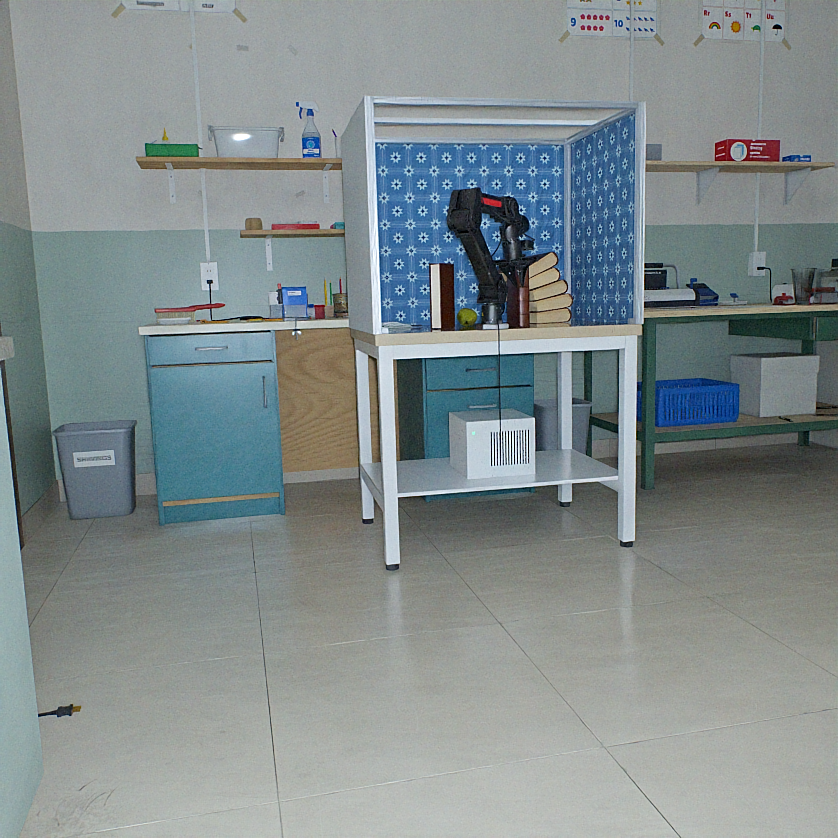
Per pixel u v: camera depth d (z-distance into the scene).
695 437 3.436
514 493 3.417
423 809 1.336
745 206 4.062
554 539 2.767
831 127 4.112
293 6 3.439
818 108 4.080
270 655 1.931
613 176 2.678
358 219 2.539
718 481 3.521
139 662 1.914
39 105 3.270
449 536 2.837
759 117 3.998
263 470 3.125
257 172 3.500
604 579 2.371
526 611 2.151
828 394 4.183
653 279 3.839
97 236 3.388
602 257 2.797
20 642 1.225
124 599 2.325
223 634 2.061
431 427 3.258
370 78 3.554
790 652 1.866
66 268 3.378
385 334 2.383
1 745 1.101
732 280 4.103
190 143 3.421
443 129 3.659
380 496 2.539
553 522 2.971
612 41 3.784
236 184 3.487
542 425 3.611
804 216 4.147
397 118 2.637
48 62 3.256
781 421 3.587
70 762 1.504
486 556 2.610
